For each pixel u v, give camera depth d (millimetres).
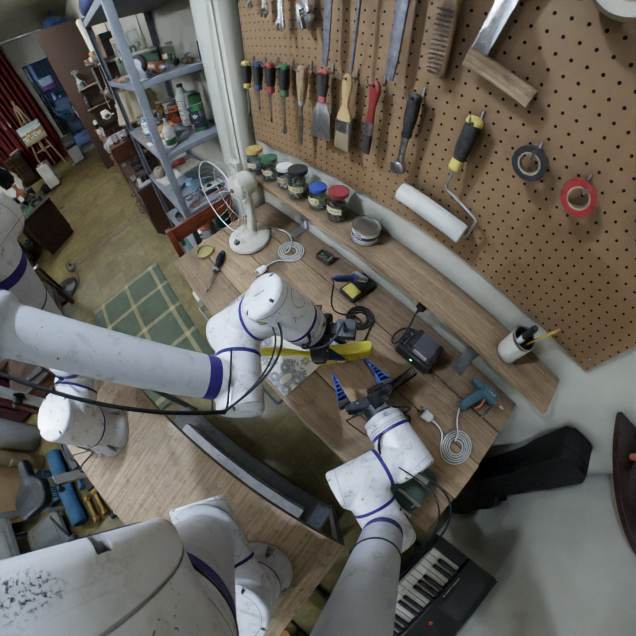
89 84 2192
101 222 2555
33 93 2672
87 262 2228
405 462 519
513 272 534
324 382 845
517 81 253
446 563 631
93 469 676
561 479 587
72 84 2026
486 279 636
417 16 291
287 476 1438
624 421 435
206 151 1400
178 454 751
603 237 319
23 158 3007
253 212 1017
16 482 1030
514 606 466
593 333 428
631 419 430
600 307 388
